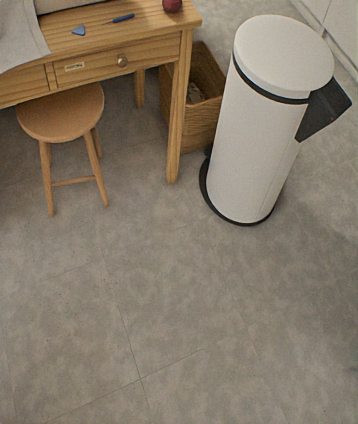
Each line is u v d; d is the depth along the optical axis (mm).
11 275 1468
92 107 1315
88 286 1476
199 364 1370
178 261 1561
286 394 1342
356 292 1559
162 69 1726
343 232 1697
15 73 1004
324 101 1101
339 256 1635
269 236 1654
